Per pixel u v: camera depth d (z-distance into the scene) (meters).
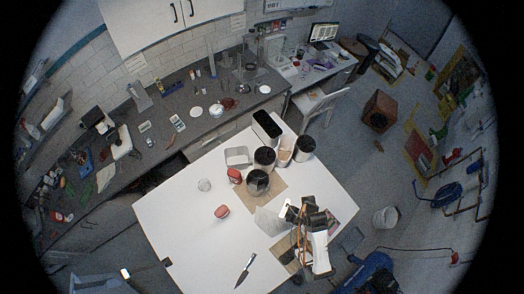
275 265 0.939
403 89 2.928
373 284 0.965
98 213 1.014
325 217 0.613
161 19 0.681
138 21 0.602
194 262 0.918
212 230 1.015
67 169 0.964
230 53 1.524
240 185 1.143
